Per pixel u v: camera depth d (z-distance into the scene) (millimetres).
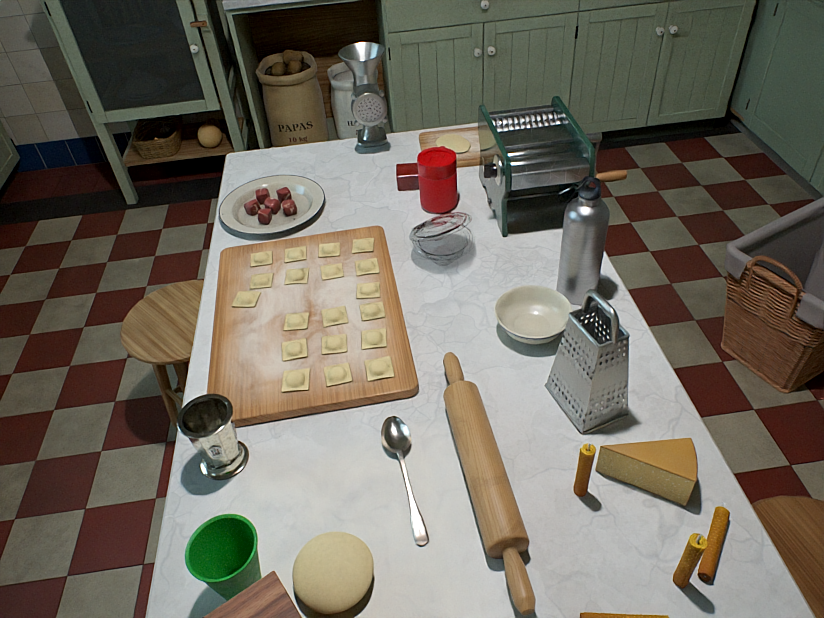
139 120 3084
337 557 806
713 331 2223
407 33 2662
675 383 1026
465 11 2633
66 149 3321
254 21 3007
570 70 2858
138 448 2016
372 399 1027
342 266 1264
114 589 1687
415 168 1484
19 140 3259
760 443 1884
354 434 994
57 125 3234
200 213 2976
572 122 1303
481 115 1378
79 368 2291
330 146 1670
